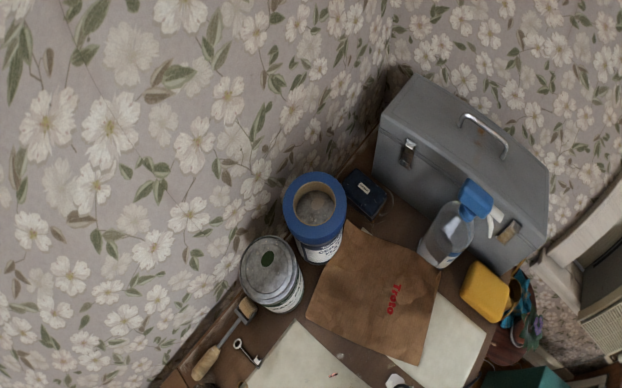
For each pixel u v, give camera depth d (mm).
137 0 134
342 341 419
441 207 479
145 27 156
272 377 386
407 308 437
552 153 384
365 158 646
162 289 321
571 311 458
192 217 326
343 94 537
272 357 407
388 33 576
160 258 297
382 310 437
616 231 239
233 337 428
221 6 214
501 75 417
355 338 417
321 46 392
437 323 413
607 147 211
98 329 209
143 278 277
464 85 518
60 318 137
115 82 154
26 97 62
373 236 527
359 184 544
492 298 378
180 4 174
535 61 321
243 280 371
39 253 105
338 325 433
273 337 429
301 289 445
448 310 423
